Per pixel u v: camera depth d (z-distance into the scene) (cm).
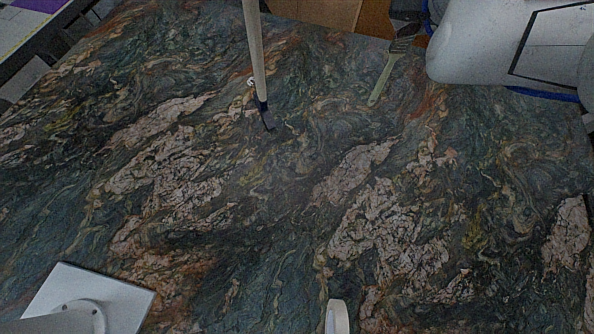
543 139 64.1
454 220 53.0
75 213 49.7
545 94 23.1
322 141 60.4
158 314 42.7
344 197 54.1
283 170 56.3
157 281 44.9
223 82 67.4
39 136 57.1
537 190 57.2
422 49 77.8
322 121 63.1
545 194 56.9
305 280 46.2
